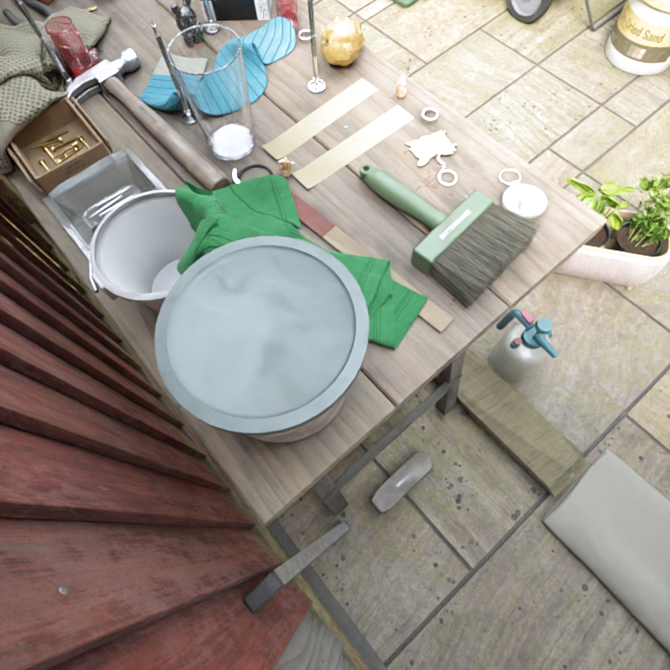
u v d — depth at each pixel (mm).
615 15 1888
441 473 1224
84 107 710
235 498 1078
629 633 1070
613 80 1756
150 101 695
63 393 589
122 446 590
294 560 705
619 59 1753
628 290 1411
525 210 587
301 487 478
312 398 371
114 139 682
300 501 1212
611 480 1194
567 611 1091
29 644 232
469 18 1928
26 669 221
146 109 671
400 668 1061
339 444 494
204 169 619
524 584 1116
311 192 628
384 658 1070
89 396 625
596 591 1105
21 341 572
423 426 1274
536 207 588
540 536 1156
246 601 608
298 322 400
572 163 1612
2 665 209
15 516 316
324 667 715
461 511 1185
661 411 1264
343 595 1123
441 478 1219
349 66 722
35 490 339
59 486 378
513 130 1681
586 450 1236
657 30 1611
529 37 1869
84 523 399
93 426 562
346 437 496
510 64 1813
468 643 1075
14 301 691
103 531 415
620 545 1115
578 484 1189
